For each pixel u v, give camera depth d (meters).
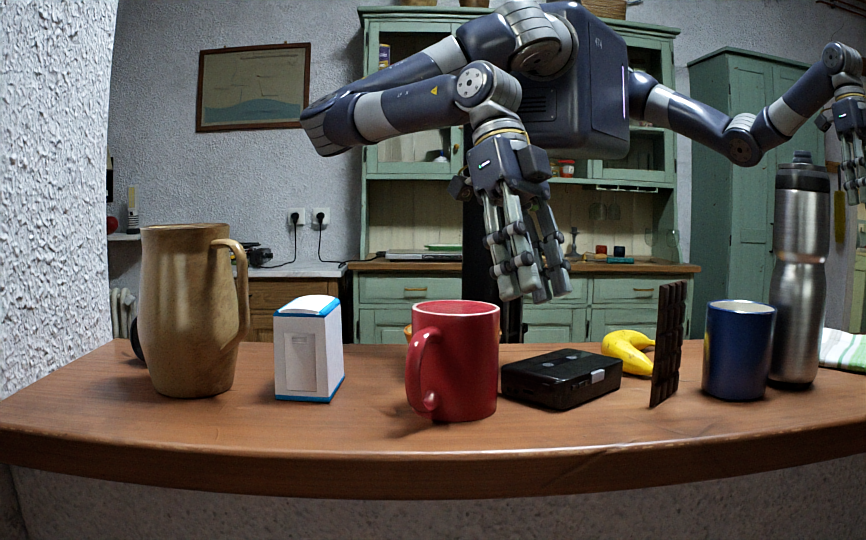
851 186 0.806
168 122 3.051
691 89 3.078
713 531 0.554
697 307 3.133
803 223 0.567
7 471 0.526
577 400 0.581
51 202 0.646
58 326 0.670
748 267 2.776
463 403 0.543
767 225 2.741
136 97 3.021
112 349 0.765
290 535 0.537
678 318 0.591
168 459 0.470
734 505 0.550
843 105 0.805
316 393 0.591
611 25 2.750
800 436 0.489
